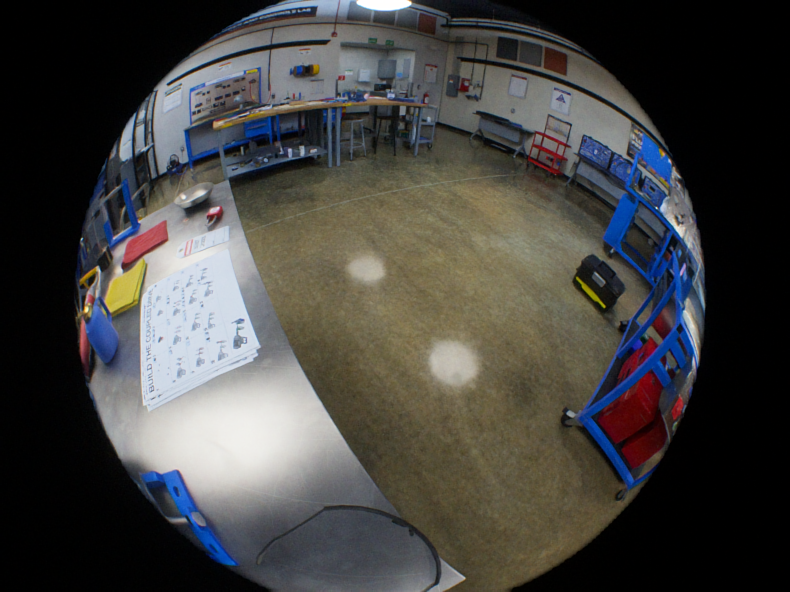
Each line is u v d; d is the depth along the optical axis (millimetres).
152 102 1862
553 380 1262
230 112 3347
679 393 338
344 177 2944
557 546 551
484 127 5240
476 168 3735
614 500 631
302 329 1399
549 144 4502
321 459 246
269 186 2729
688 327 412
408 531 194
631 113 2125
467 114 5897
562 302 1719
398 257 1899
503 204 2813
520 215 2666
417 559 168
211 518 159
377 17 3393
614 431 801
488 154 4669
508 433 1058
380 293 1635
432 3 3030
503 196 3004
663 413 388
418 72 5277
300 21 2729
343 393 1168
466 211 2540
